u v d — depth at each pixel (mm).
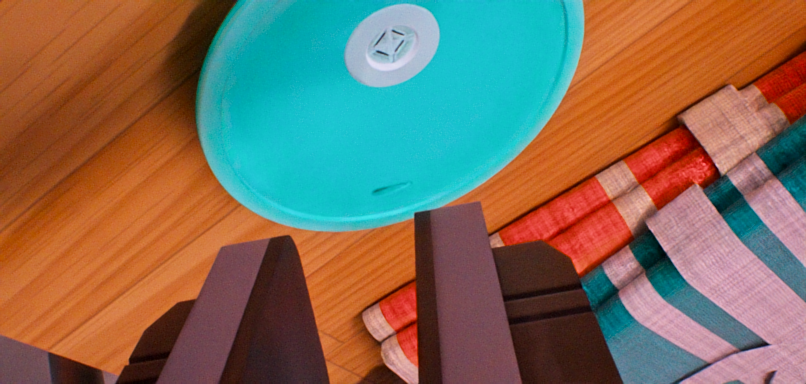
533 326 71
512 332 71
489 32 195
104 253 234
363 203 223
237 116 187
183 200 230
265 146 196
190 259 248
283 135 196
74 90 194
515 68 206
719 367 308
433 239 81
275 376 74
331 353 311
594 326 69
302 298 91
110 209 224
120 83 197
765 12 257
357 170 213
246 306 75
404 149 213
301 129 197
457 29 191
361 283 286
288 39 177
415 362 289
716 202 261
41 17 178
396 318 289
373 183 219
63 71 189
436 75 199
